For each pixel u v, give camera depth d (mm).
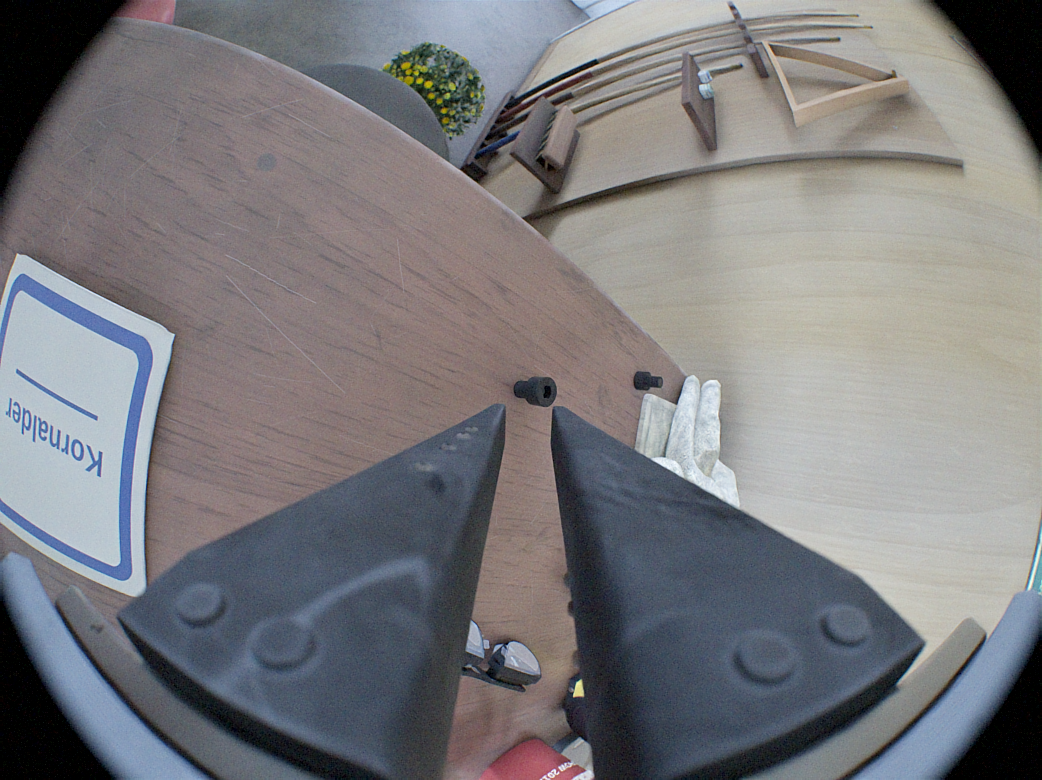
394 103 373
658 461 234
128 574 52
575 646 230
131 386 59
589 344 203
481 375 154
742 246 435
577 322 194
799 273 365
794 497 310
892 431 244
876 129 256
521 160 676
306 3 582
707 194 498
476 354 151
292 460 102
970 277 168
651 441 257
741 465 365
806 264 360
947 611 121
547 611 201
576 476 53
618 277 583
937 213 203
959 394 181
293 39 637
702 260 478
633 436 246
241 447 90
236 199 77
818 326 336
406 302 127
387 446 127
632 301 548
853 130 290
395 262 122
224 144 68
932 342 218
